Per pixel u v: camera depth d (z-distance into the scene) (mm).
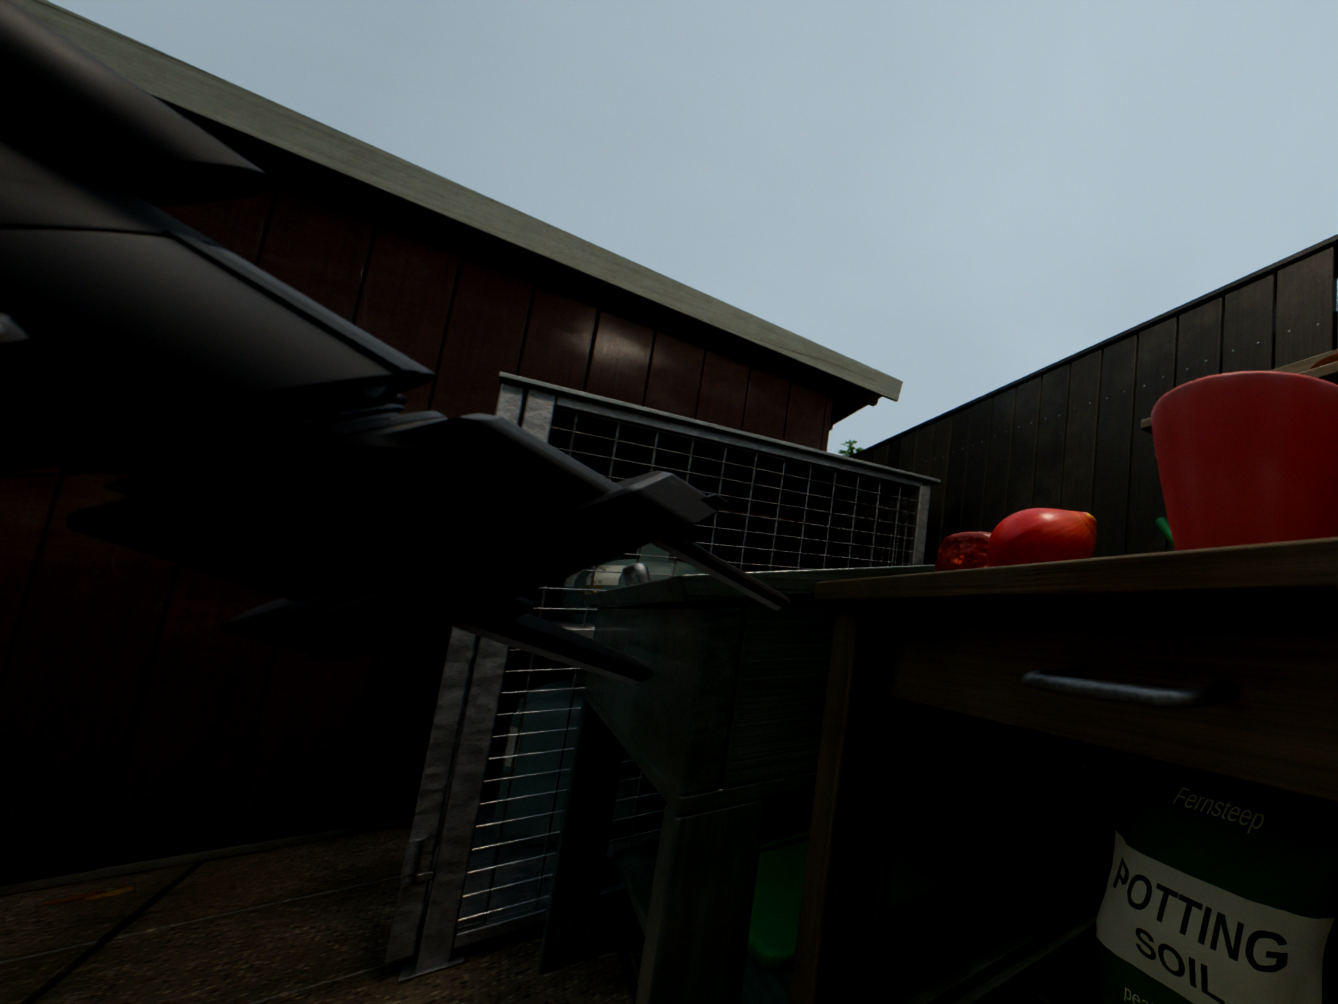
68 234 106
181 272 117
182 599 1072
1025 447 1351
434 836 780
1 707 944
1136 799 481
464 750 802
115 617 1021
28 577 964
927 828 954
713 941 368
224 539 132
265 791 1136
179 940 830
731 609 381
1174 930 390
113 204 114
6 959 778
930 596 279
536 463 166
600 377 1558
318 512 140
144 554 1044
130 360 111
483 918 820
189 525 128
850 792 366
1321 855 369
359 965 780
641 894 713
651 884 739
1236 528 194
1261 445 188
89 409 109
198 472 125
